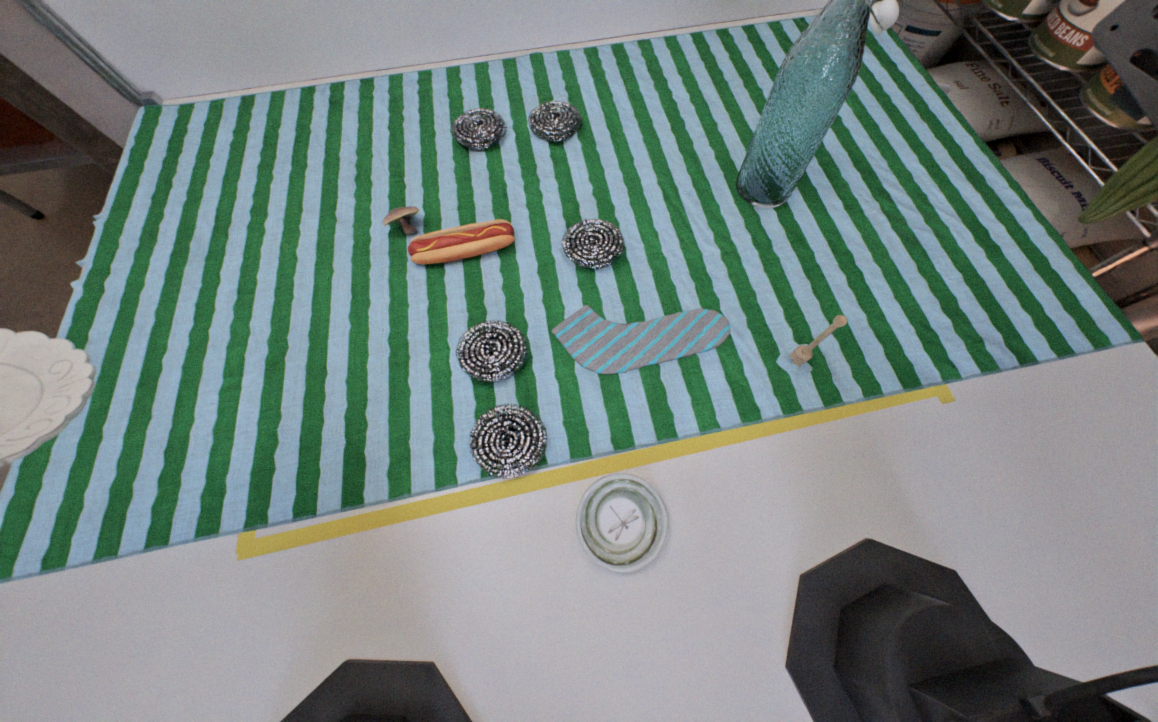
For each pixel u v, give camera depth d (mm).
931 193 610
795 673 376
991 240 575
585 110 691
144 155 660
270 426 482
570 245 551
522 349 491
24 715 378
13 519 442
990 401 484
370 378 505
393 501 448
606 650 392
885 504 441
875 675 327
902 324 524
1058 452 460
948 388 491
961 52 1426
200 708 379
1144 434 466
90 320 540
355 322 536
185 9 615
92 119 1291
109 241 590
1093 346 509
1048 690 269
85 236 1615
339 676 379
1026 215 590
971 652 320
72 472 464
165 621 406
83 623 407
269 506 447
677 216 599
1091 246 1127
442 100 706
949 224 587
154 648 398
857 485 449
